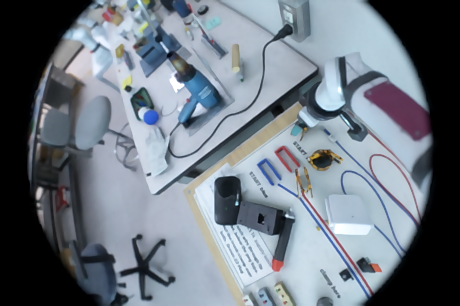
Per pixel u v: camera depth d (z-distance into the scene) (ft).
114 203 6.141
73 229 5.766
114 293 3.001
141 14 3.235
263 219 1.416
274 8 1.754
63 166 7.618
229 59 2.337
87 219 6.541
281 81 1.938
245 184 1.670
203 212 1.749
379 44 0.984
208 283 4.112
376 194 1.244
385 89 0.499
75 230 5.713
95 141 4.096
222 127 2.058
